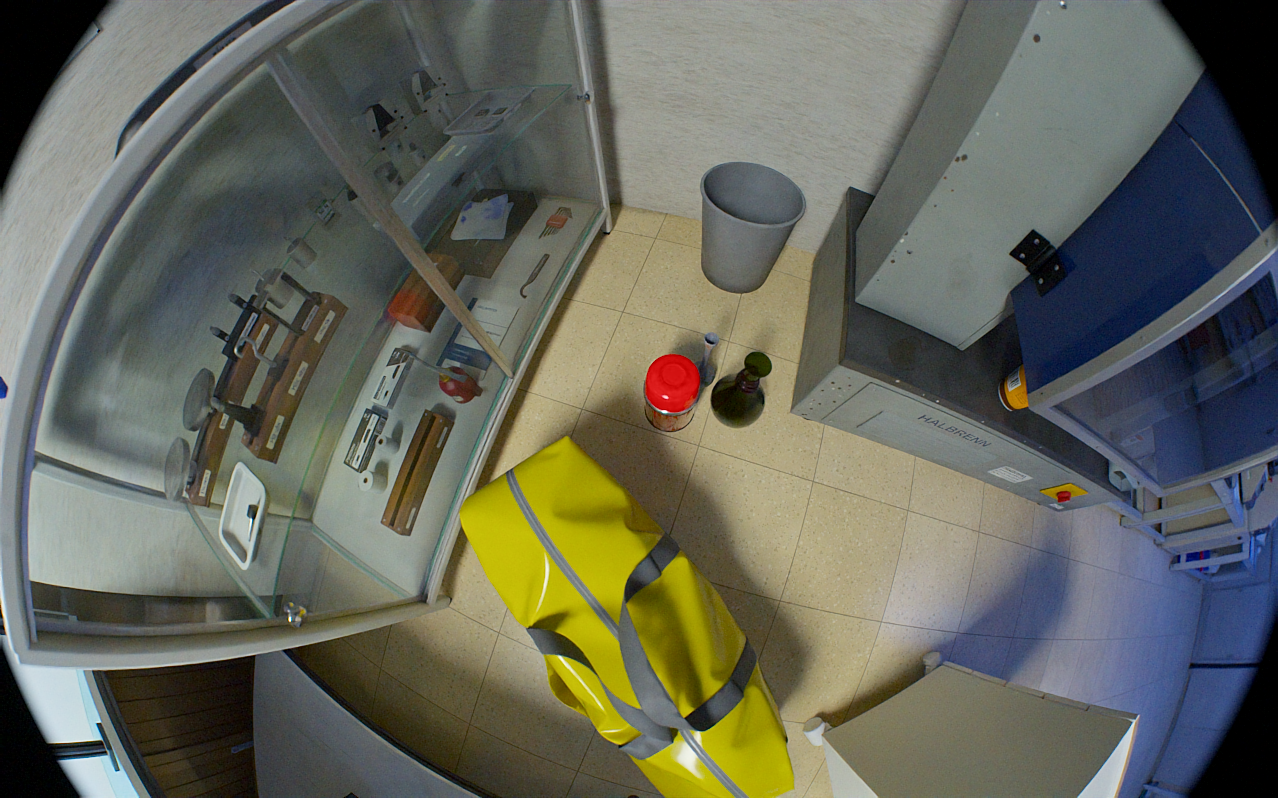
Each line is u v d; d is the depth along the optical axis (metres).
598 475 0.589
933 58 0.352
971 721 0.365
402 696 0.711
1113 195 0.133
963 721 0.380
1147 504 0.632
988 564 0.726
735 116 0.714
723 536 0.821
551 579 0.506
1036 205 0.237
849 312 0.579
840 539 0.798
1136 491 0.610
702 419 0.908
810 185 0.826
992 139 0.212
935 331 0.544
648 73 0.662
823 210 0.885
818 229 0.957
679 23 0.511
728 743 0.408
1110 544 0.641
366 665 0.736
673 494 0.857
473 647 0.760
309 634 0.351
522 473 0.562
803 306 0.994
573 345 0.988
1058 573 0.667
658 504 0.852
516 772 0.646
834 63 0.482
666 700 0.391
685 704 0.454
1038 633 0.618
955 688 0.491
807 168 0.779
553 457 0.568
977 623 0.677
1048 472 0.541
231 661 0.551
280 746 0.441
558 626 0.509
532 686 0.728
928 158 0.329
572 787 0.631
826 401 0.724
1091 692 0.444
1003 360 0.537
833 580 0.769
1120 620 0.511
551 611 0.513
